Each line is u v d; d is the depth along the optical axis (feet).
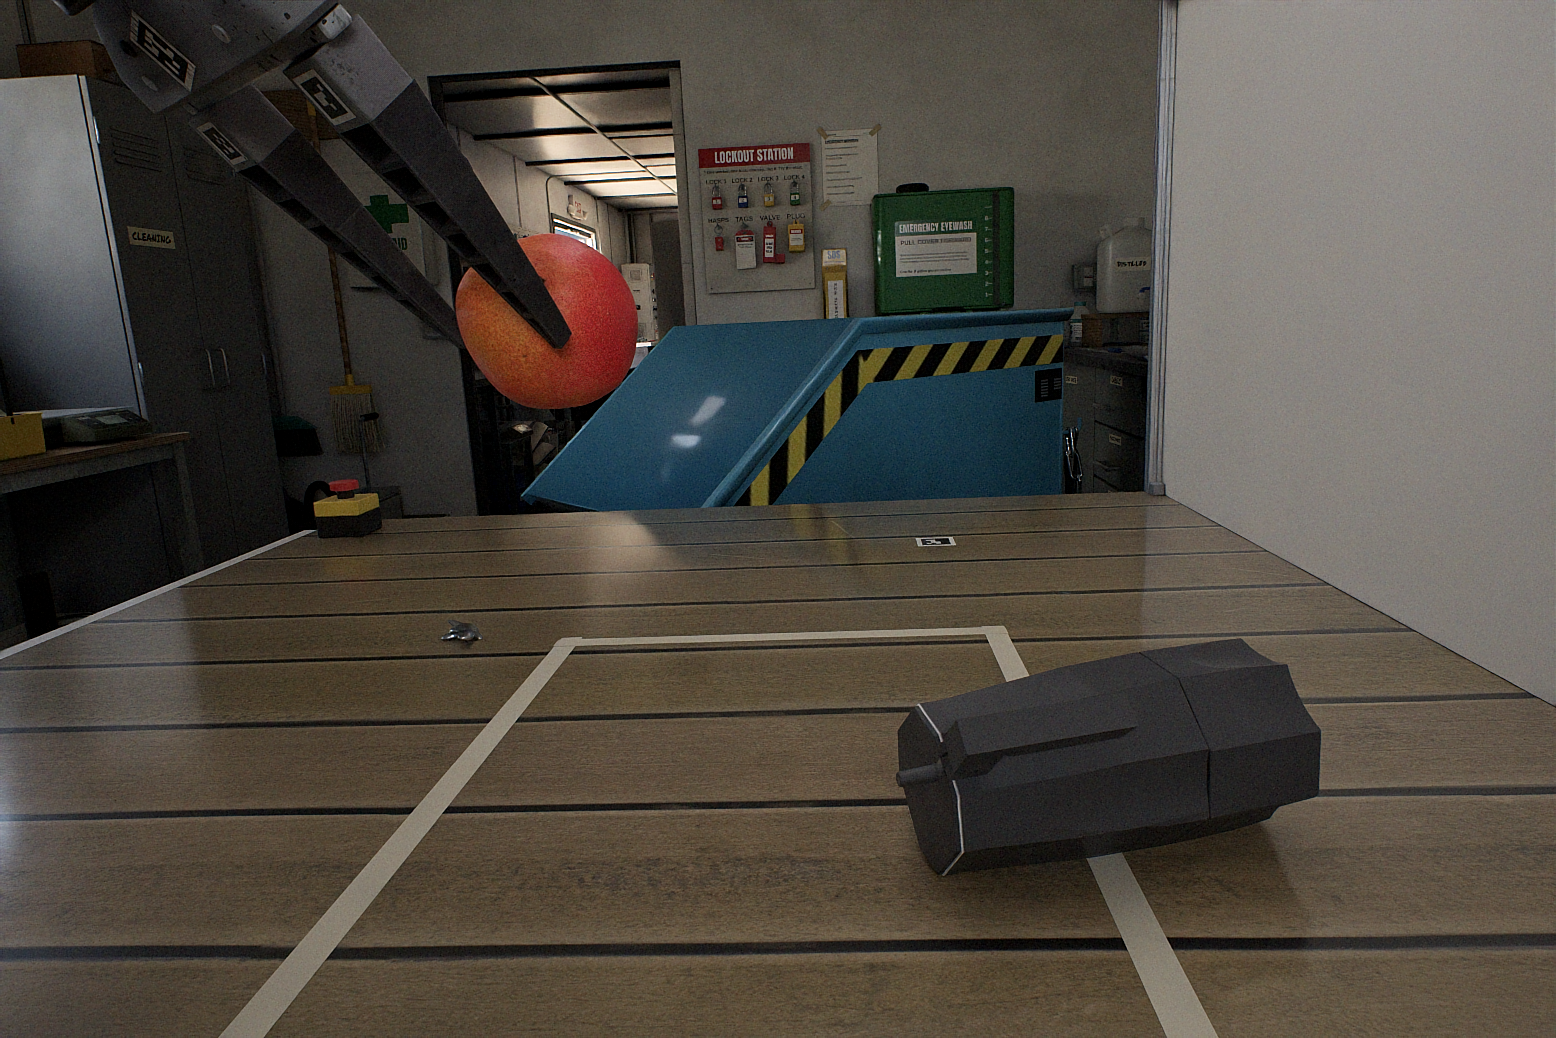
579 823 1.907
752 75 12.462
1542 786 1.869
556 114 21.214
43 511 9.727
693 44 12.418
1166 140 4.581
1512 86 2.282
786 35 12.344
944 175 12.608
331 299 13.314
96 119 8.914
